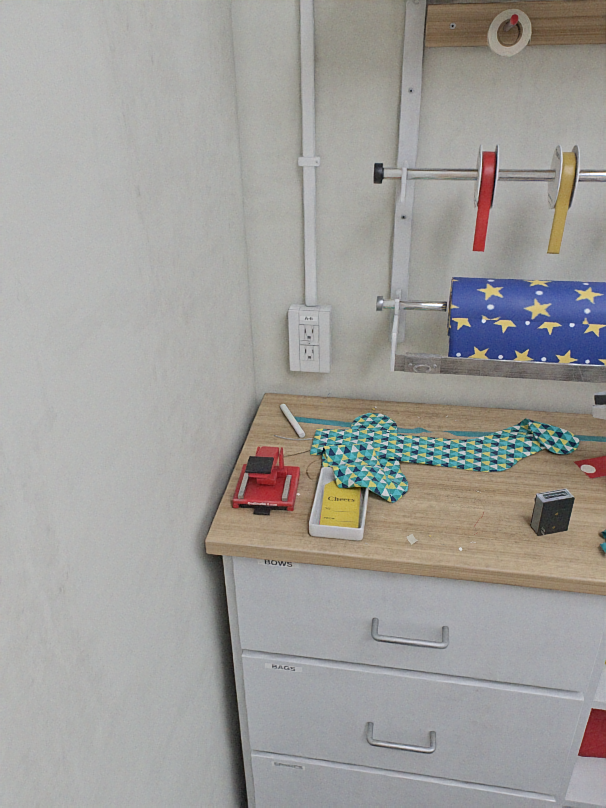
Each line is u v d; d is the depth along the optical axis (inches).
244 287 46.69
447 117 40.52
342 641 41.57
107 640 28.12
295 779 49.72
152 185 29.57
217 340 41.02
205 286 37.96
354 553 37.10
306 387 51.46
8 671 21.03
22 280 20.29
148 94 28.56
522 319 40.10
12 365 20.06
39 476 21.96
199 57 34.57
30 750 22.70
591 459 43.79
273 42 39.98
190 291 35.47
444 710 43.28
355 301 47.31
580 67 38.23
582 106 39.17
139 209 28.36
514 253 43.93
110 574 27.93
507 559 36.53
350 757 47.34
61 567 23.82
